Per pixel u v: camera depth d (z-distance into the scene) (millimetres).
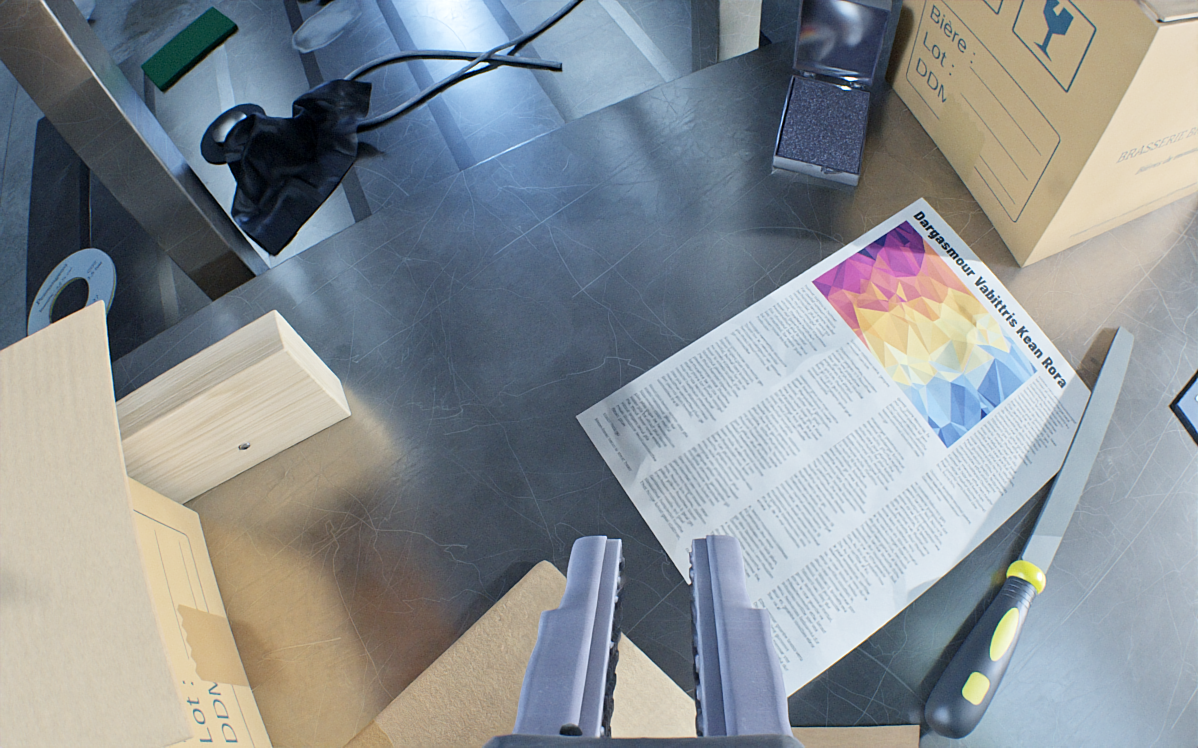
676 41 854
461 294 522
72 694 200
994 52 425
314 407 461
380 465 475
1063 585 403
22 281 1630
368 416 490
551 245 531
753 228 524
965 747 372
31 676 200
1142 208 490
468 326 511
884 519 434
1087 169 391
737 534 439
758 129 560
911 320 485
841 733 382
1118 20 306
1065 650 386
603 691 123
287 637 433
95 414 251
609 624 143
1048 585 405
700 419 470
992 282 491
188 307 762
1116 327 469
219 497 475
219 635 416
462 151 808
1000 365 466
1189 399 437
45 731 191
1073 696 374
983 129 475
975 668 366
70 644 209
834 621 413
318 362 462
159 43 989
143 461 411
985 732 374
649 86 826
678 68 835
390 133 832
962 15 439
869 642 405
